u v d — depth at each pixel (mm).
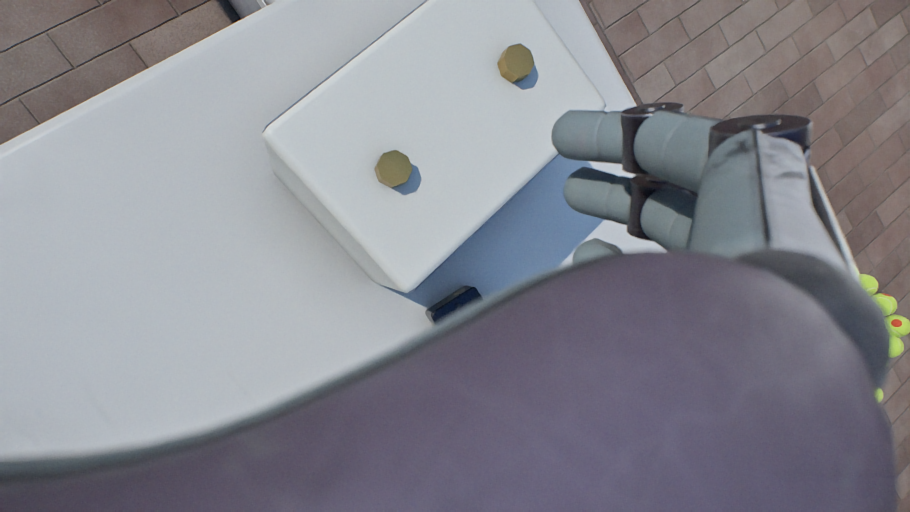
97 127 318
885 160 1547
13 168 306
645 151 112
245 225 344
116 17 945
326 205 253
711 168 79
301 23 353
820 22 1460
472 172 273
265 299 349
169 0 970
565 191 152
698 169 96
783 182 68
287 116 245
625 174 433
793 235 51
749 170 67
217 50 338
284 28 350
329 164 250
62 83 922
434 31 265
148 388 329
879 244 1545
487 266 397
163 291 330
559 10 412
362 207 256
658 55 1300
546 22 285
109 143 320
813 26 1453
